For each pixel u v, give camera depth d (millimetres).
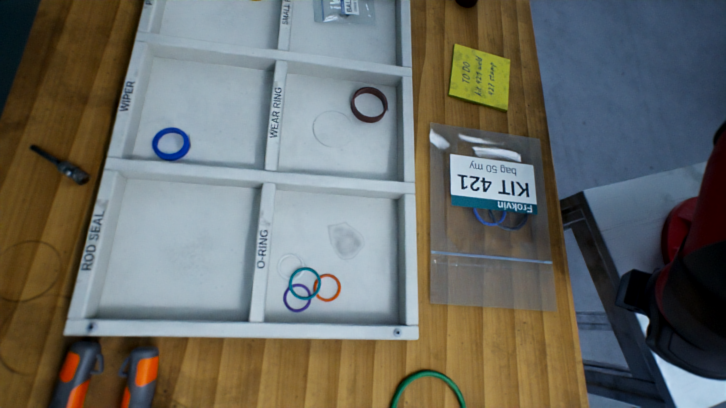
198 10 423
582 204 565
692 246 285
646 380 523
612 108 1700
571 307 405
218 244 353
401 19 442
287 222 371
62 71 381
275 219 370
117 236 340
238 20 429
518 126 463
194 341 332
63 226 340
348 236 378
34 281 324
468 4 499
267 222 343
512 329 386
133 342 323
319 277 355
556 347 389
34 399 300
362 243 378
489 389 365
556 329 395
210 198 365
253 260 355
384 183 376
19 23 371
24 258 327
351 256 373
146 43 375
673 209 575
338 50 441
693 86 1833
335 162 399
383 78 424
